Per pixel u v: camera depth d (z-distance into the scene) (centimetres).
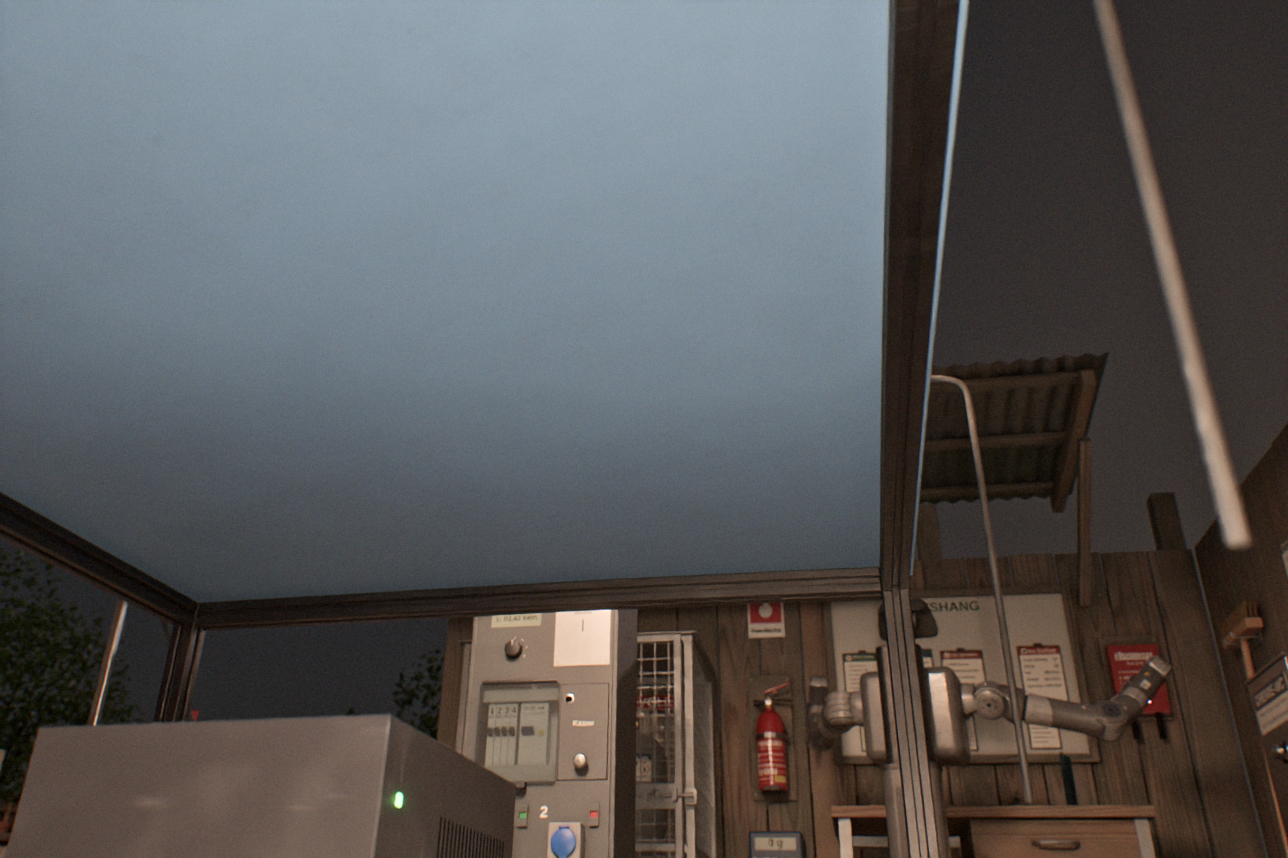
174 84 70.9
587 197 80.1
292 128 74.3
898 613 147.0
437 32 66.5
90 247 86.9
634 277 89.0
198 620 167.4
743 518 135.2
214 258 87.9
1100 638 429.5
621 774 264.3
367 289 91.4
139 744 88.8
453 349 99.8
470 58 68.3
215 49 68.2
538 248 85.7
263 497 131.6
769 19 65.2
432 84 70.4
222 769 86.4
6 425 115.4
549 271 88.5
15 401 110.5
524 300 92.3
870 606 451.7
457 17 65.5
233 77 70.3
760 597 151.7
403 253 86.7
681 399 107.7
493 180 78.6
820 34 66.2
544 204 80.9
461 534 141.8
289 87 70.9
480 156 76.3
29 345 100.7
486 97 71.3
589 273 88.6
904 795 136.1
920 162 72.1
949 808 359.4
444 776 95.8
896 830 309.2
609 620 273.9
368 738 85.1
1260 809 390.4
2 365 104.0
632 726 282.5
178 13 65.7
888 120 70.8
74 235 85.6
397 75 69.7
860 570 149.9
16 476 127.1
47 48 68.4
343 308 94.0
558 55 68.0
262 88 71.1
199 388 107.4
